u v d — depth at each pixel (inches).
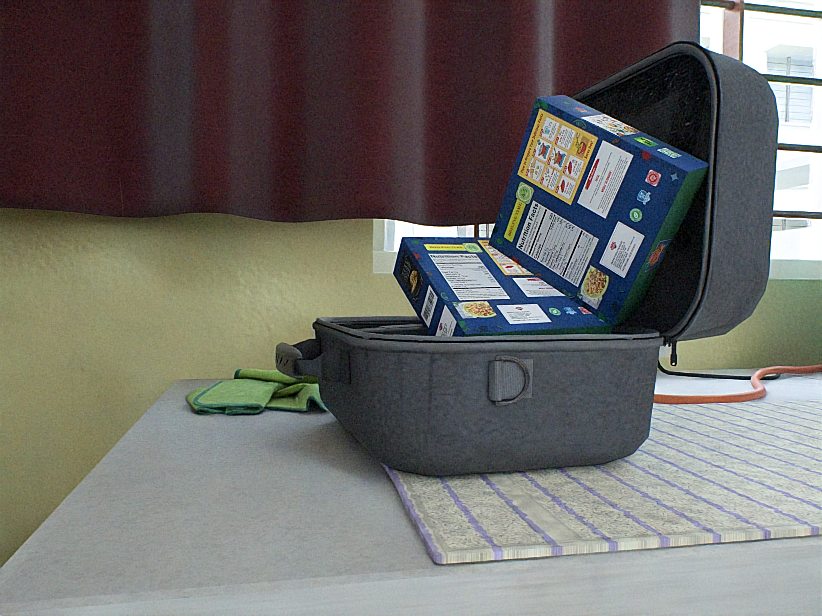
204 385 35.01
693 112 19.53
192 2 31.62
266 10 35.01
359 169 33.86
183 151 32.39
